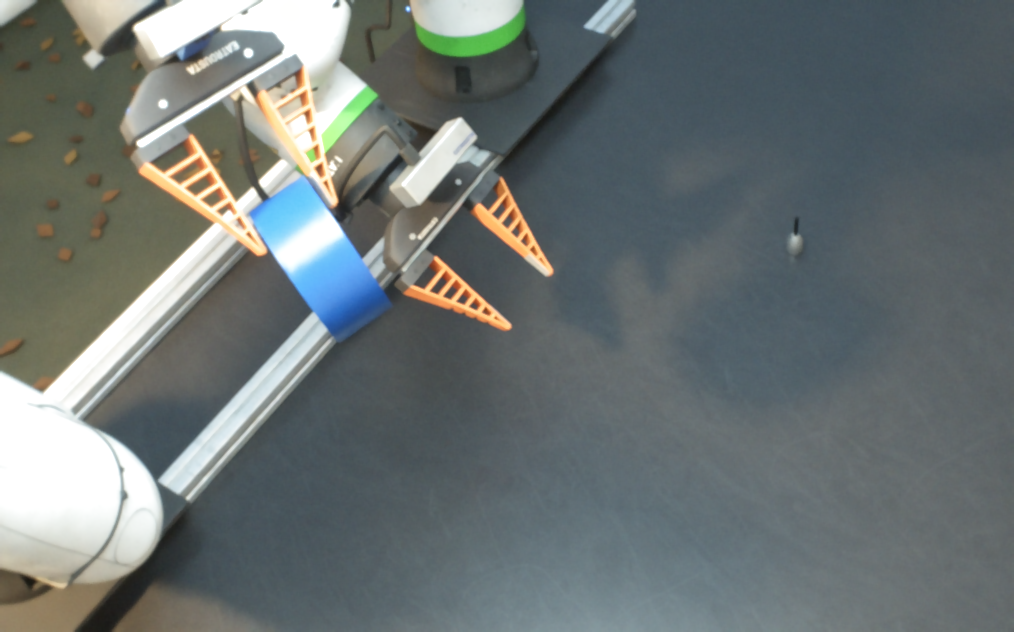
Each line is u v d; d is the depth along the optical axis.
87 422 1.347
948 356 1.279
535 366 1.331
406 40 1.656
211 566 1.215
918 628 1.092
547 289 1.398
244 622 1.172
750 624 1.115
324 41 1.030
